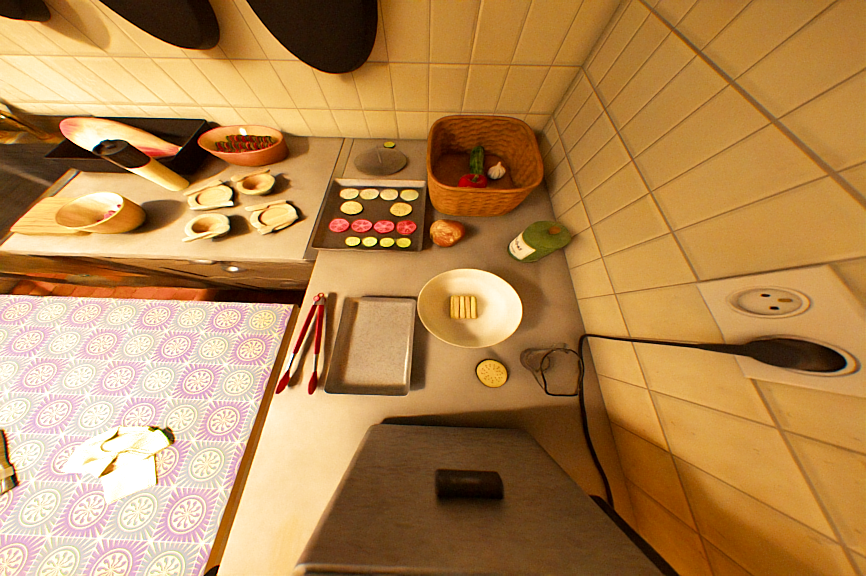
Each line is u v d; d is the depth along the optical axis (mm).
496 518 174
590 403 354
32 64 489
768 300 190
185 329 546
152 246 484
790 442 175
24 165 737
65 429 454
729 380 212
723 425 215
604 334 362
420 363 380
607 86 385
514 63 457
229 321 555
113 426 457
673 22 282
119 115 608
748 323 197
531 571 137
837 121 163
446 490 194
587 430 333
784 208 185
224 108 578
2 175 745
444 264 466
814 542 163
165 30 383
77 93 551
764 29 202
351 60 421
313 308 405
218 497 409
